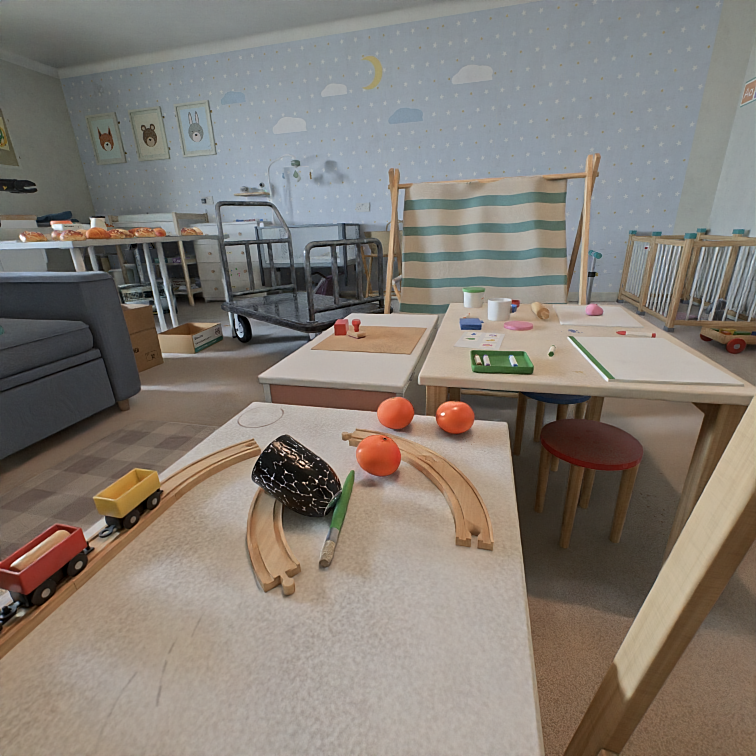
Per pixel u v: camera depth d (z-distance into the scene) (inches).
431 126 147.88
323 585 15.72
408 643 13.42
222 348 109.50
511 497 20.37
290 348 107.25
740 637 29.96
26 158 166.37
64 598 15.40
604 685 13.77
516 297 68.53
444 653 13.07
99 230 76.24
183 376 89.04
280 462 18.71
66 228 86.99
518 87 137.33
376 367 36.34
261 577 15.60
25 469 55.19
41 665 13.14
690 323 107.87
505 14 131.41
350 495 20.48
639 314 129.56
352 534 18.29
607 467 34.20
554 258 67.23
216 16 136.05
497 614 14.31
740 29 119.14
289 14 136.44
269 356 101.06
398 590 15.39
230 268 171.03
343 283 177.56
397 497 20.67
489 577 15.81
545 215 67.60
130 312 88.46
